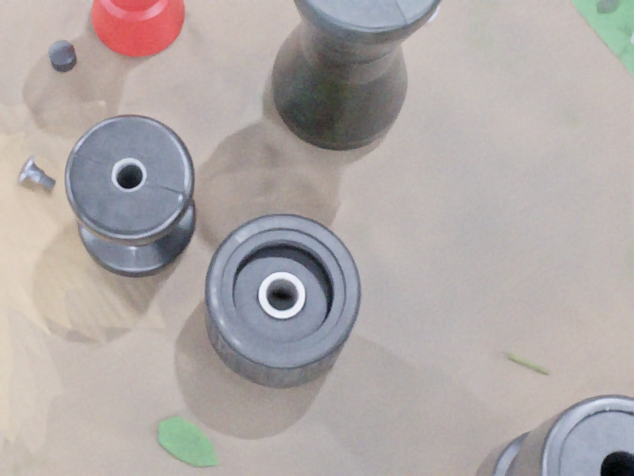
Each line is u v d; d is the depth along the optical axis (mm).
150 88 942
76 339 887
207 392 875
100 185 812
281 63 900
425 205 914
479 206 913
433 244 905
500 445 863
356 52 776
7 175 922
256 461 861
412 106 936
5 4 963
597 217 910
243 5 961
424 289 896
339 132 896
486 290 895
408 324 888
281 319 834
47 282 898
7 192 918
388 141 928
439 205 914
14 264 902
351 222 910
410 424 868
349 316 815
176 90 941
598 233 907
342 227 909
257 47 951
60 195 917
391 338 885
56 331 888
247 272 844
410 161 924
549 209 912
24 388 876
